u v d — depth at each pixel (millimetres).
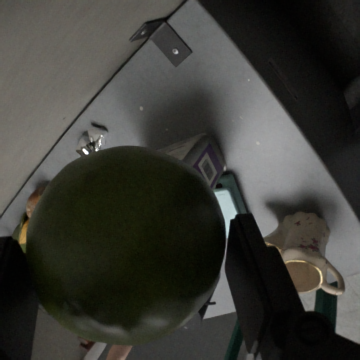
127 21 283
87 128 492
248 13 517
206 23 348
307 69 686
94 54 299
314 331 74
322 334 72
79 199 86
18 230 641
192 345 1482
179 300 88
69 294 82
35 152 480
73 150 528
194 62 378
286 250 374
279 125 380
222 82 379
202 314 478
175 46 373
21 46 176
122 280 80
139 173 92
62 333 1088
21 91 237
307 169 396
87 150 489
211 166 397
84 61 295
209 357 1516
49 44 204
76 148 499
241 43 368
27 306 99
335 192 396
